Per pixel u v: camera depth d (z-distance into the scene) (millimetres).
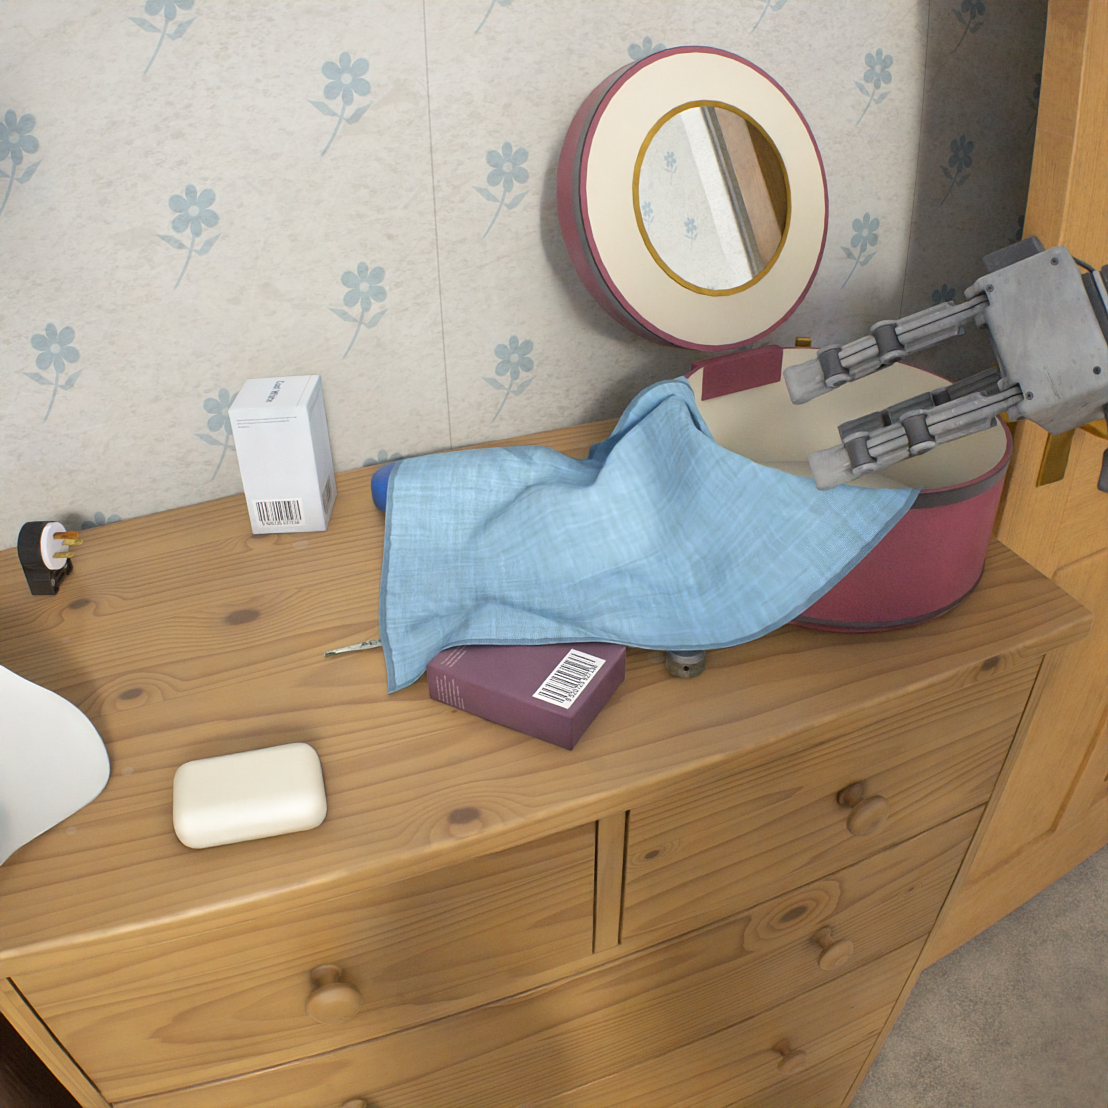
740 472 597
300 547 739
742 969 742
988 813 775
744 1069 883
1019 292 444
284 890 469
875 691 586
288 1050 575
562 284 849
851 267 957
